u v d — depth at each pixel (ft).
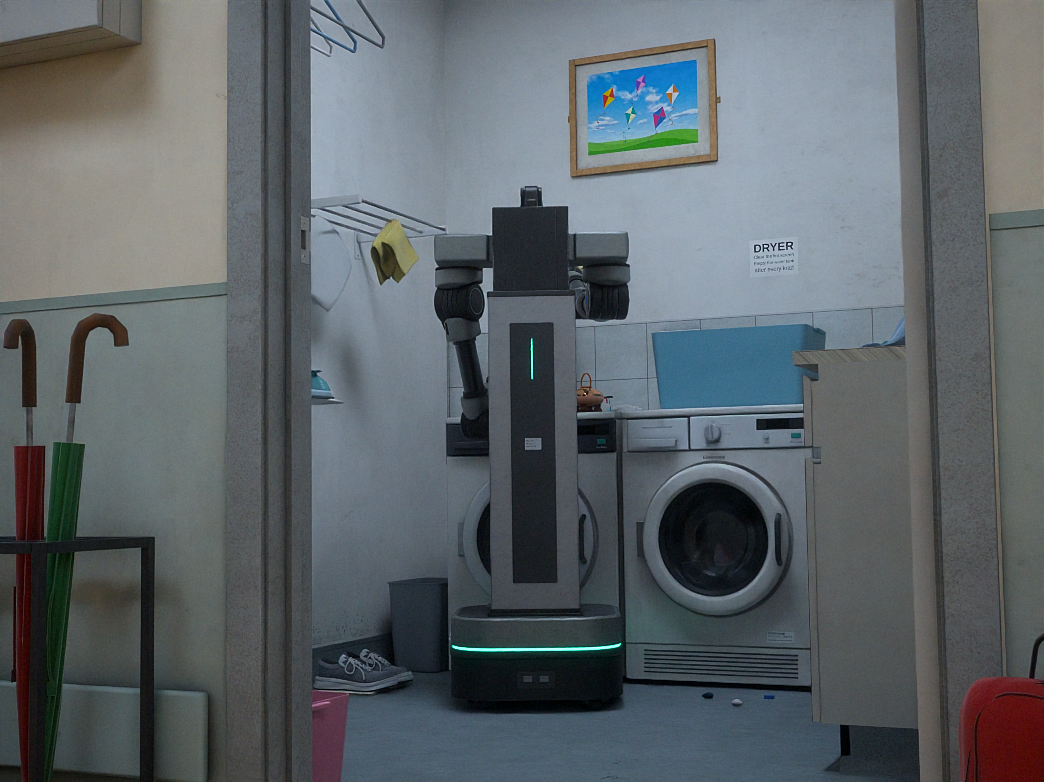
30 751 6.375
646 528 14.026
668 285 16.359
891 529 9.628
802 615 13.475
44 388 7.705
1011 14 5.712
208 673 7.141
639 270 16.520
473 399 13.755
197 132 7.384
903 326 9.913
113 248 7.570
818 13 15.818
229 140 7.246
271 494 7.084
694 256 16.249
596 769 9.873
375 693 13.645
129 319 7.490
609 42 16.856
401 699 13.336
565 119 17.034
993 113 5.717
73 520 6.708
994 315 5.664
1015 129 5.678
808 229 15.715
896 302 15.265
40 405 7.710
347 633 15.089
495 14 17.519
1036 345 5.591
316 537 14.611
